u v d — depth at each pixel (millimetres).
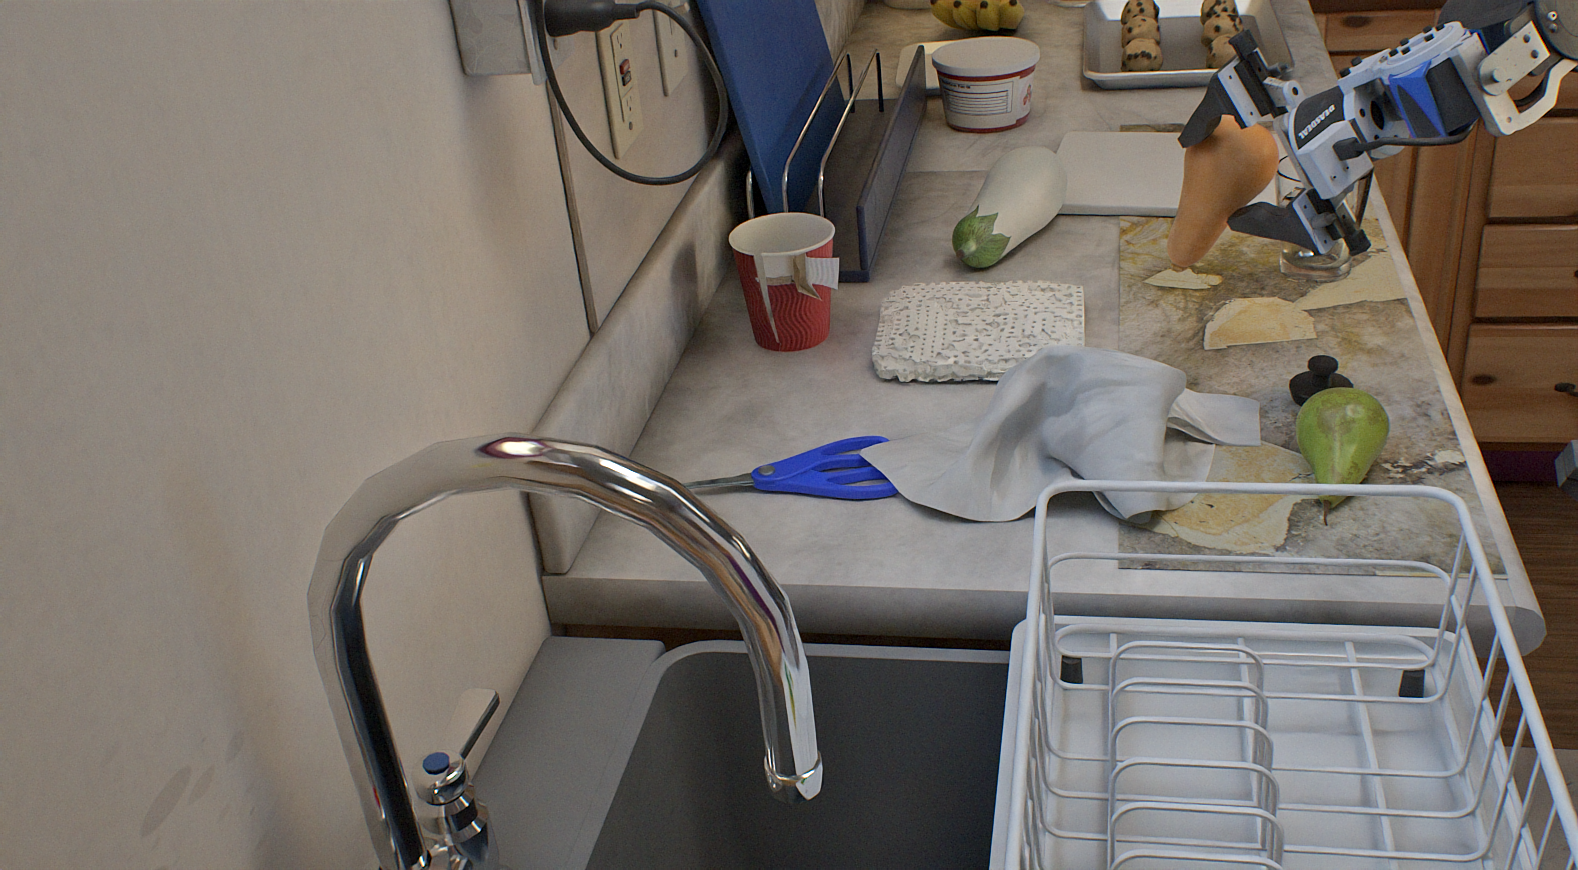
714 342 1338
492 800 904
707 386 1268
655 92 1276
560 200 1082
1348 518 1023
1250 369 1210
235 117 681
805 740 654
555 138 1071
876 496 1094
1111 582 987
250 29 692
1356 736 877
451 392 907
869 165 1649
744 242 1314
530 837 875
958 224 1408
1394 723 883
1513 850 715
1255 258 1387
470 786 797
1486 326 2444
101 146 591
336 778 777
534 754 936
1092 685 899
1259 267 1370
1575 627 2322
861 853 1072
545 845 869
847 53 1754
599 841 874
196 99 652
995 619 1002
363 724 692
